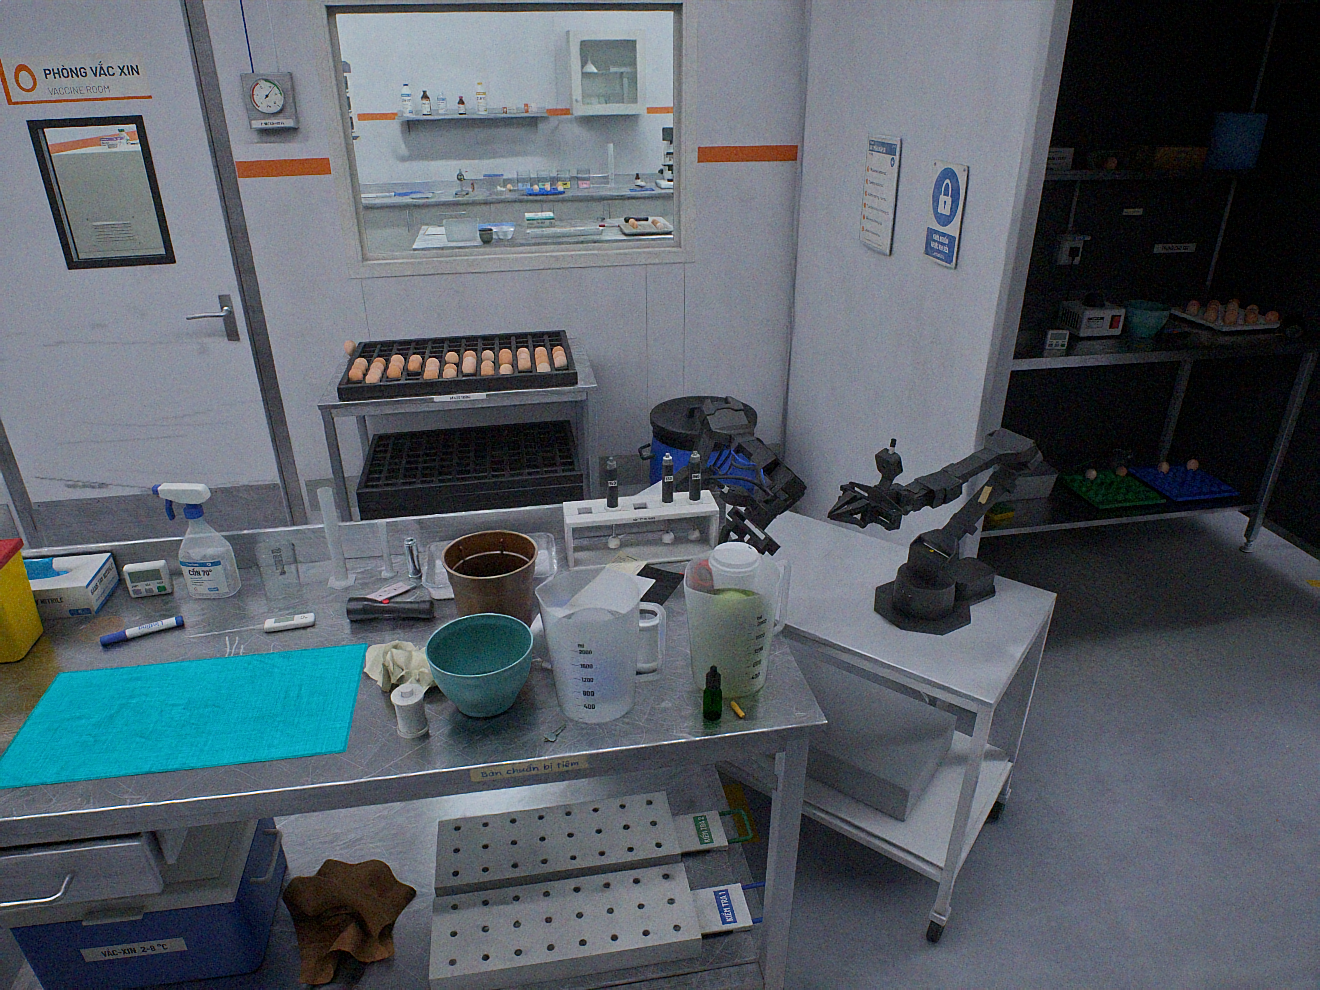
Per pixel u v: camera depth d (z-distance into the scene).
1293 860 2.069
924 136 2.156
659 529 1.822
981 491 1.845
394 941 1.640
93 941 1.475
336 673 1.394
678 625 1.511
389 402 2.644
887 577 1.990
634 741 1.249
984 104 1.874
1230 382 3.492
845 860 2.108
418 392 2.677
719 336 3.401
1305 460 3.170
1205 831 2.161
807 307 3.131
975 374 2.020
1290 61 3.062
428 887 1.753
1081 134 3.184
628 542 1.764
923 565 1.820
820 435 3.112
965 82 1.942
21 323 2.925
